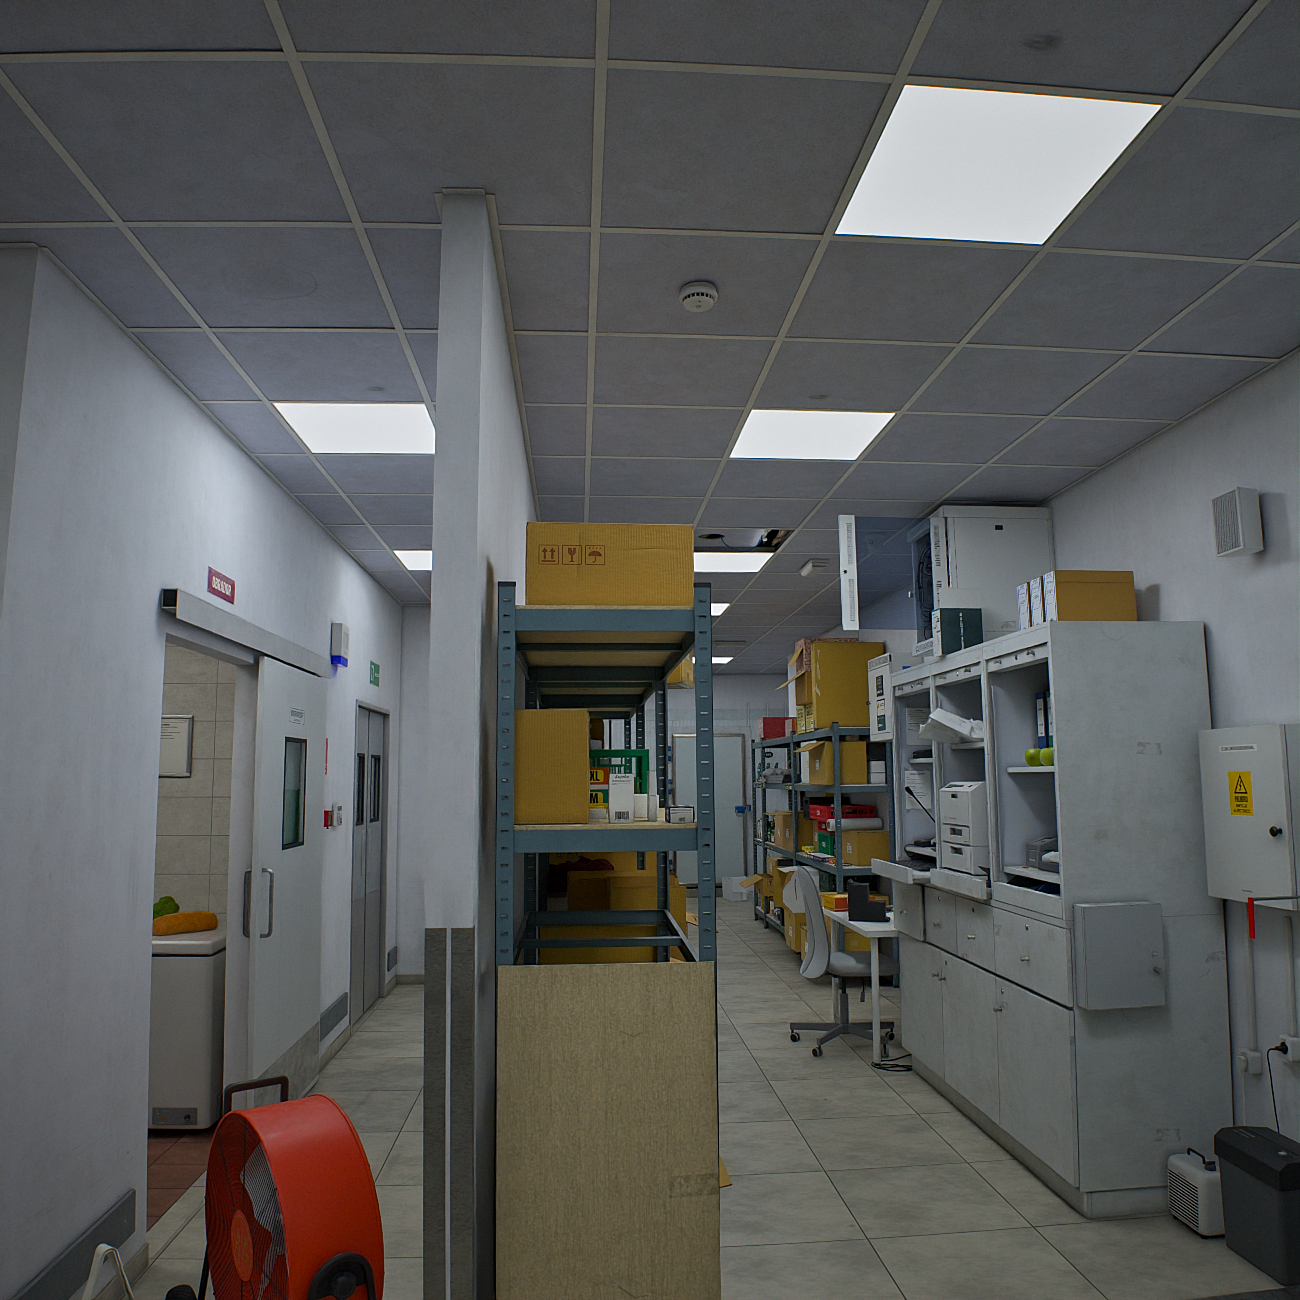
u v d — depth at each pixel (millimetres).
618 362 3263
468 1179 1999
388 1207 3517
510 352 3167
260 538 4308
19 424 2389
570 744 2290
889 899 7486
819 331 3039
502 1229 2038
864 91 1942
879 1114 4484
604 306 2867
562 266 2636
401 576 6712
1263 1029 3288
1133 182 2233
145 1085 3084
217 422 3742
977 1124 4307
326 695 5271
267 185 2232
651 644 2868
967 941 4343
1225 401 3522
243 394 3481
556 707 5216
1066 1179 3389
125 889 2981
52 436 2549
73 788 2670
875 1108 4568
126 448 2990
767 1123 4397
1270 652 3293
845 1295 2878
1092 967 3358
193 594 3545
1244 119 1991
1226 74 1857
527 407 3656
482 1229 2209
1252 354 3177
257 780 4153
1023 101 1961
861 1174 3796
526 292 2779
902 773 5391
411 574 6649
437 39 1785
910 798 5374
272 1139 2299
